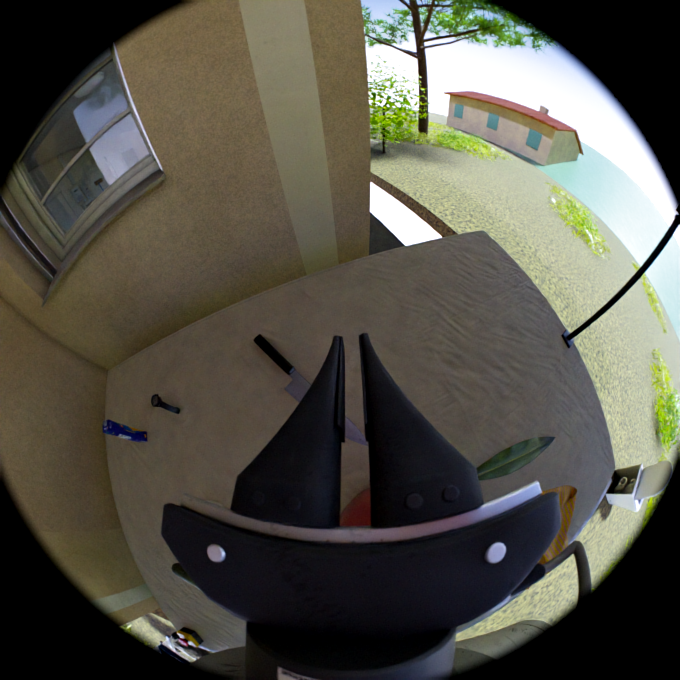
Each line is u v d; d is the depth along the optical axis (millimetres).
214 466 404
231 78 185
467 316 545
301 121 360
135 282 512
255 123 323
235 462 411
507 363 462
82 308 411
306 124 372
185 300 700
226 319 615
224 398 493
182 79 125
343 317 578
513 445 353
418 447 51
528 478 297
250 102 265
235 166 407
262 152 404
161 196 362
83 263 317
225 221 535
